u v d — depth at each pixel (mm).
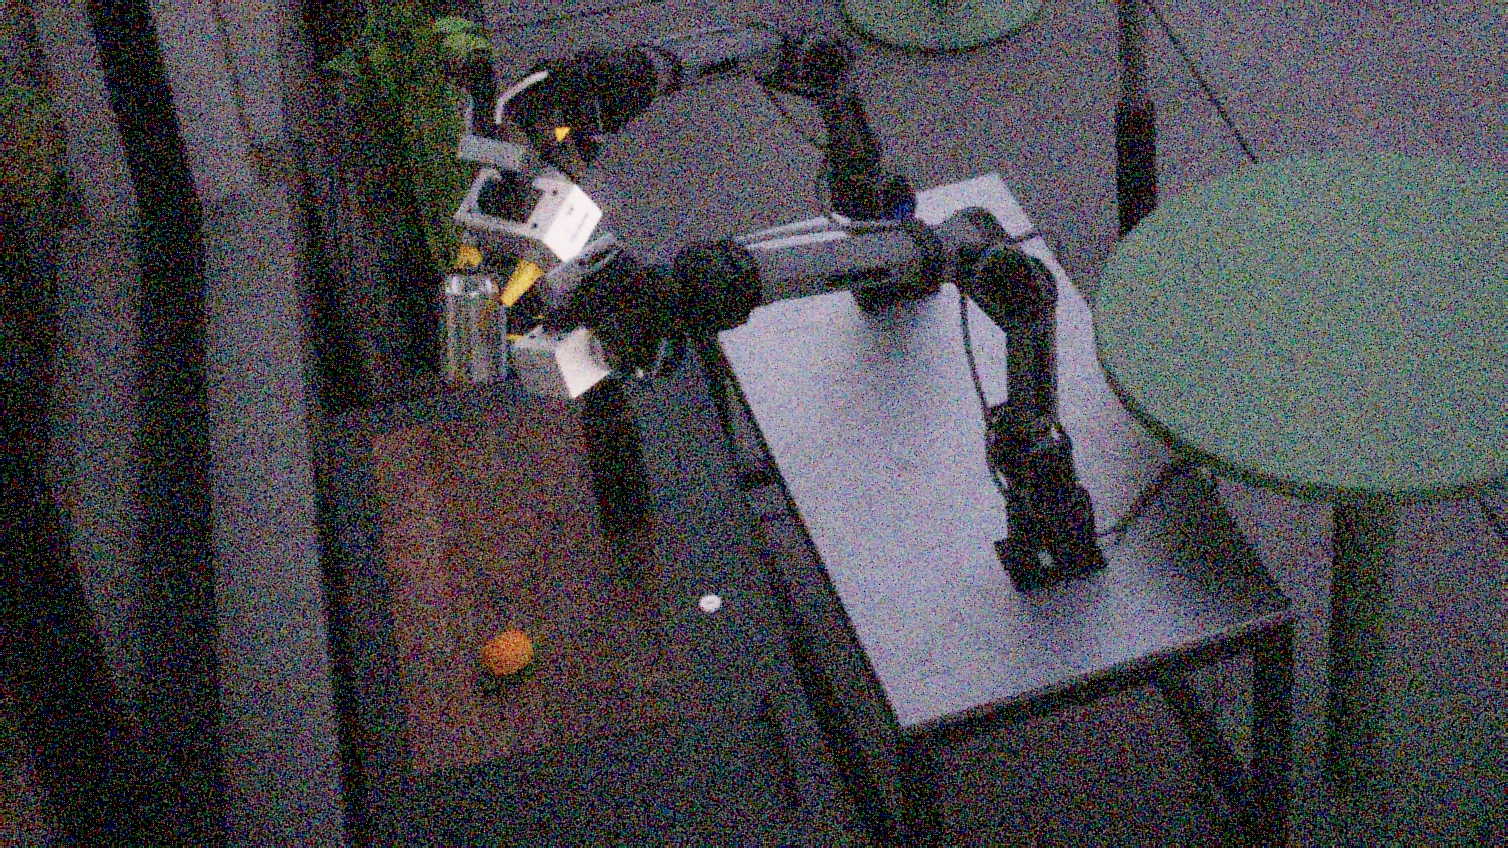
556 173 2573
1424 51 4547
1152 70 4555
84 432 2564
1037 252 3163
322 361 3441
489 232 2568
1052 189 4262
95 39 2736
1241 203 2937
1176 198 2955
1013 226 3214
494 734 2562
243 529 2420
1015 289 2452
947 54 4649
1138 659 2563
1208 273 2828
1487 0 4681
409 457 2948
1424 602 3374
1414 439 2565
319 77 4730
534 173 2566
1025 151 4364
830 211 4251
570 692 2608
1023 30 4702
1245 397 2641
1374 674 2998
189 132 2869
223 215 2885
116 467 2513
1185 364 2695
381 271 3614
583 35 4795
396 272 3351
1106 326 2760
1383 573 2919
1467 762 3100
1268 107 4428
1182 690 2993
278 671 2251
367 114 3916
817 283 2376
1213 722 2946
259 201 2905
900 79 4587
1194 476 2789
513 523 2839
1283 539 3501
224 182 2912
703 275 2326
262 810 2107
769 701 2531
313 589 2342
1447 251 2830
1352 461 2544
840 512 2779
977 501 2779
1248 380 2665
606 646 2663
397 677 2642
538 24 4841
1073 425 2877
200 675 2207
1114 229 4032
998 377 2960
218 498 2461
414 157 3249
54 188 4465
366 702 2612
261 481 2480
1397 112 4386
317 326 3477
